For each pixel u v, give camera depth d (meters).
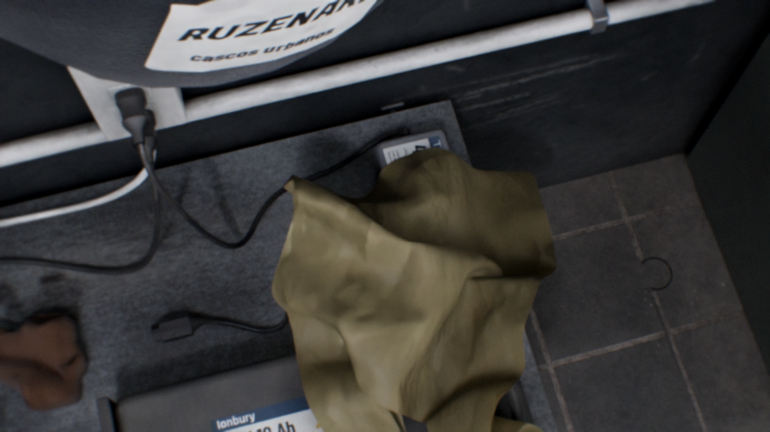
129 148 1.059
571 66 1.156
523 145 1.328
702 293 1.441
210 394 0.936
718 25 1.158
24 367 0.984
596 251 1.460
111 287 1.047
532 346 1.412
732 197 1.332
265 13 0.439
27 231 1.067
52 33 0.451
